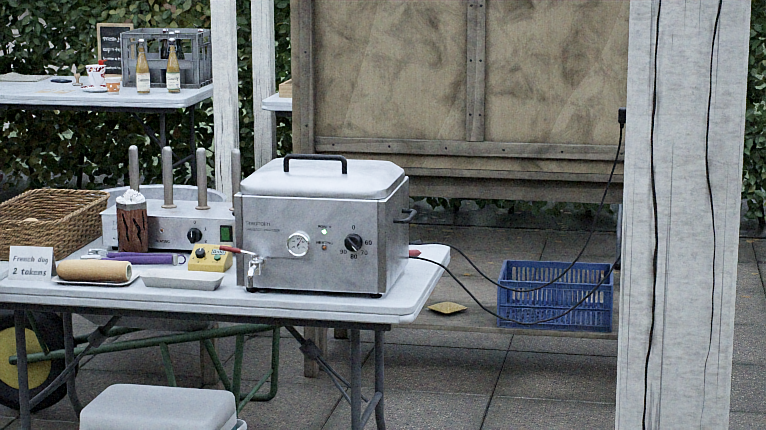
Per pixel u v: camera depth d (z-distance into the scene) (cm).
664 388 118.4
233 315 332.1
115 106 662.4
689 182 114.3
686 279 116.0
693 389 117.9
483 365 506.3
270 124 719.1
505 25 458.6
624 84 455.2
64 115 829.6
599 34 453.3
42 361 454.3
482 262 650.4
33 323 439.7
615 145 459.3
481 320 499.1
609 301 483.4
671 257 115.9
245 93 742.1
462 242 688.6
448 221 731.7
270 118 718.4
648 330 117.6
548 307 487.3
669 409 118.7
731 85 112.0
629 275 116.9
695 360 117.4
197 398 375.6
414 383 487.6
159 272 340.6
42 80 725.0
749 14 110.9
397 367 504.4
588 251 670.2
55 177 772.2
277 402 469.3
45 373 455.1
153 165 825.6
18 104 675.8
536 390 480.2
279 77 734.9
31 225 354.7
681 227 115.2
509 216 742.9
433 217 740.1
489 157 469.0
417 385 485.6
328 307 322.7
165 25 736.3
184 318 334.8
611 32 452.4
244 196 324.7
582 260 653.5
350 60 471.2
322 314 323.4
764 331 545.1
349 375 496.1
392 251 328.7
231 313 327.8
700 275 115.7
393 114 472.3
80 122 755.7
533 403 467.8
